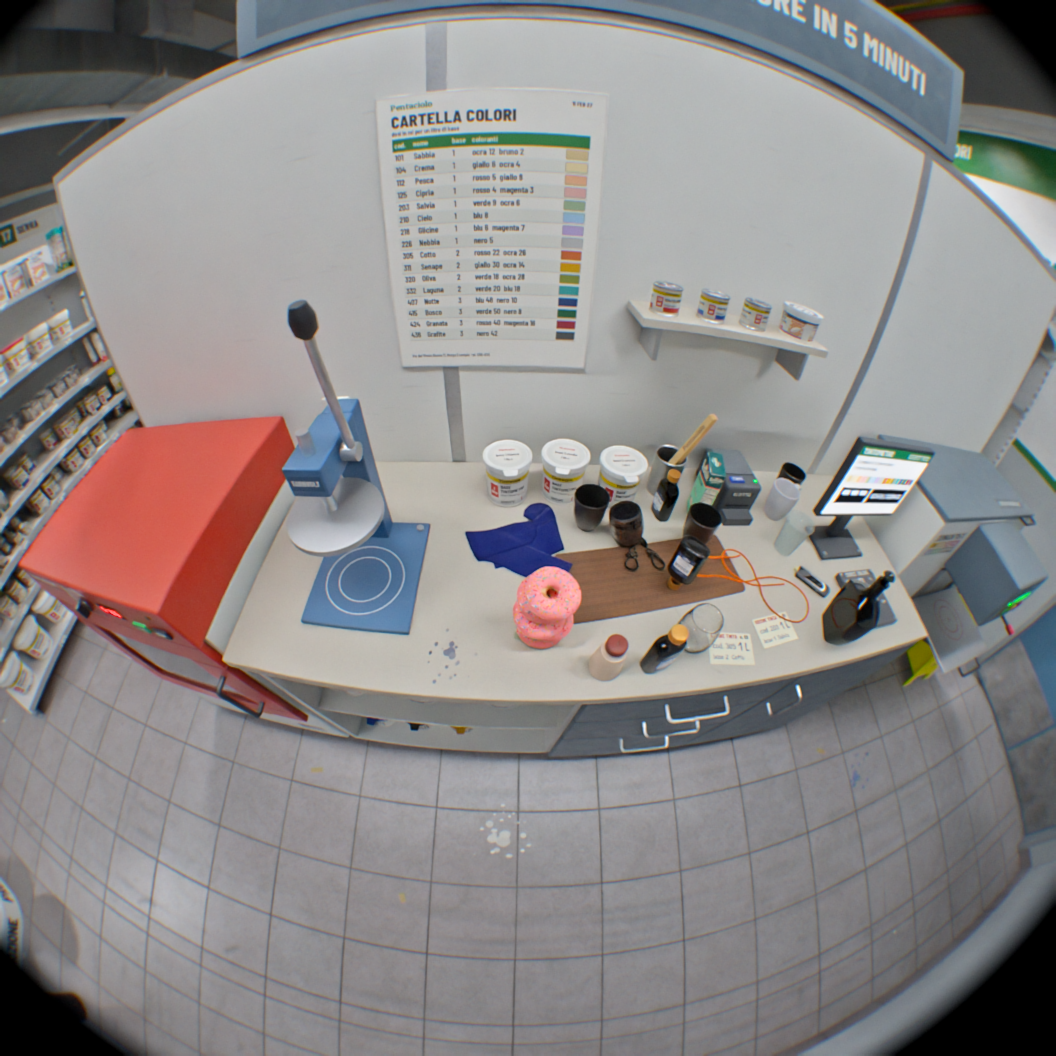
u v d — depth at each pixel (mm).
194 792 976
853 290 658
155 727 1134
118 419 1920
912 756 961
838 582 762
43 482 1232
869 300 664
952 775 790
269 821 974
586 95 462
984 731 862
